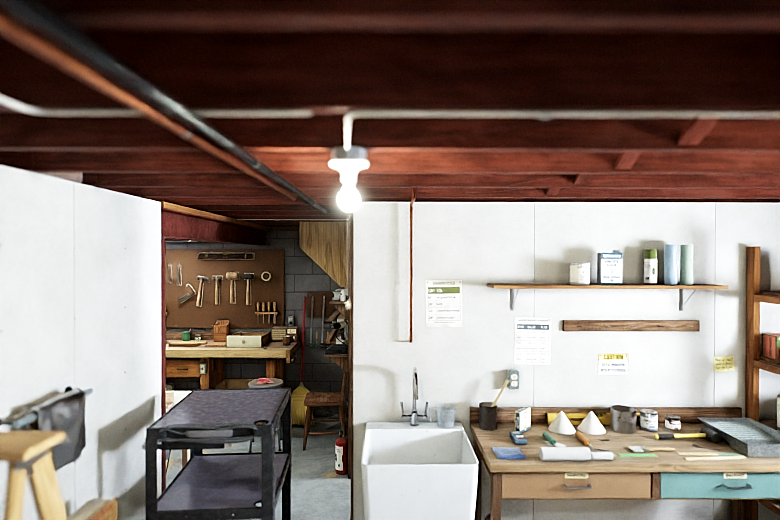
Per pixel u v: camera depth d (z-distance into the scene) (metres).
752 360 2.872
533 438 2.667
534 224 2.926
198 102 1.054
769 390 2.936
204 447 2.309
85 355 2.198
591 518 2.940
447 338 2.928
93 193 2.256
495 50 1.055
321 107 1.055
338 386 5.644
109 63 0.726
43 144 1.458
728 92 1.057
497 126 1.462
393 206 2.920
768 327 2.933
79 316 2.155
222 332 5.454
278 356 5.028
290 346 5.226
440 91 1.055
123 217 2.512
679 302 2.929
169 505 2.322
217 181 2.271
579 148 1.463
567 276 2.927
